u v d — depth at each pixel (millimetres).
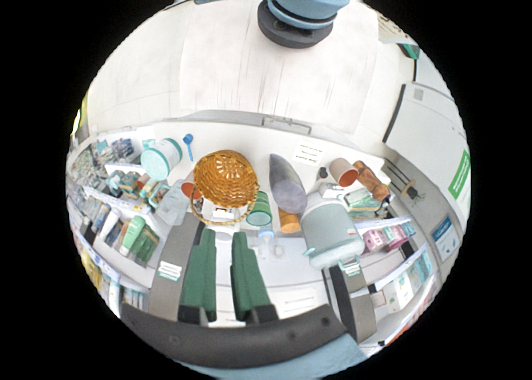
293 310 354
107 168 446
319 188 468
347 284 377
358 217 744
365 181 356
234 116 523
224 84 224
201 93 229
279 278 475
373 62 167
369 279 461
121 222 364
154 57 512
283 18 89
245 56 187
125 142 661
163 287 256
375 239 445
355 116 277
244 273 63
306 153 386
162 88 768
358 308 276
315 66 203
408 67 491
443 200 542
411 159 806
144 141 706
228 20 118
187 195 373
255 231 648
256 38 159
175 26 342
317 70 209
